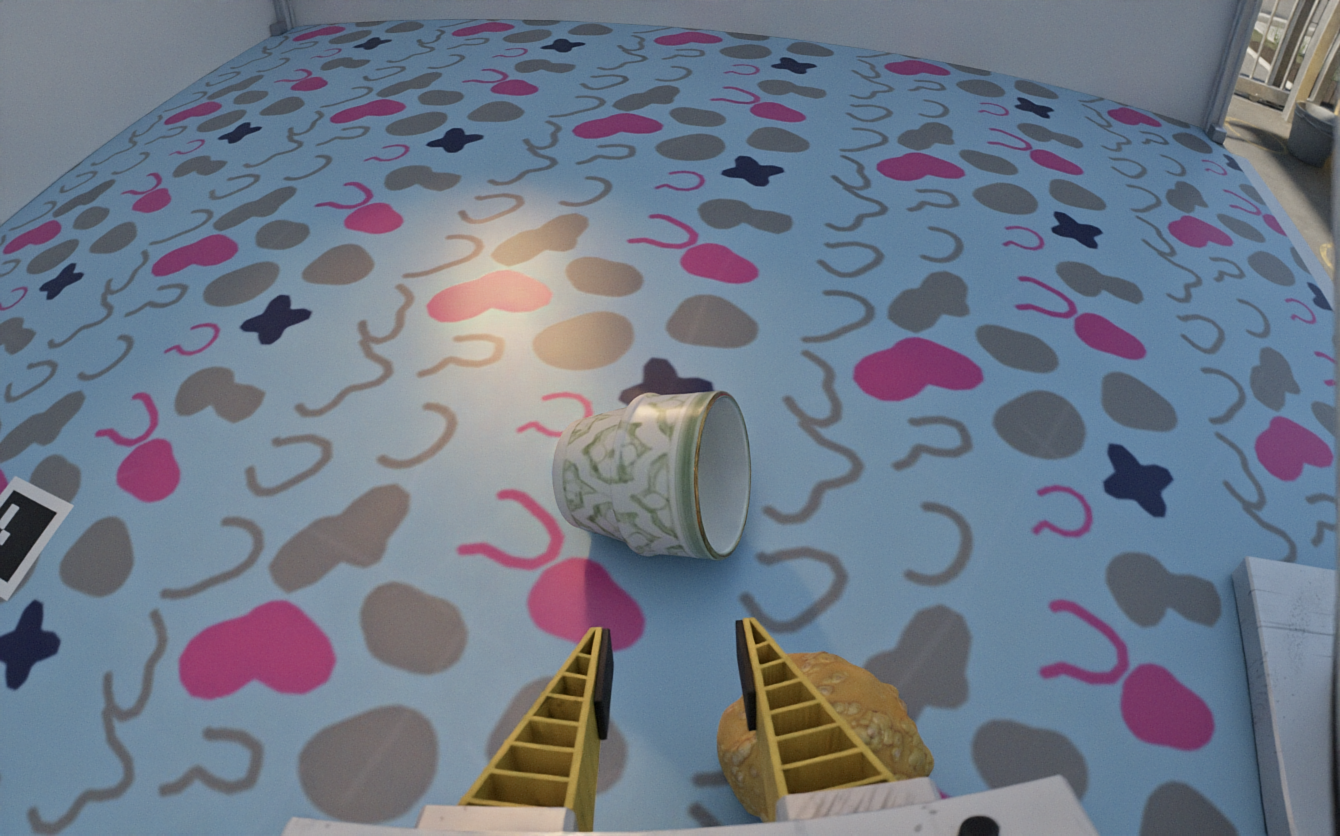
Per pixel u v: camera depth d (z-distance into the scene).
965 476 0.364
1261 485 0.350
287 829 0.100
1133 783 0.245
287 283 0.489
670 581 0.325
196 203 0.584
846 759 0.134
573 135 0.635
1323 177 2.738
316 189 0.584
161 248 0.534
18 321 0.476
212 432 0.389
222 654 0.294
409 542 0.340
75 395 0.413
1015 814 0.094
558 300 0.467
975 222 0.535
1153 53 0.692
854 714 0.211
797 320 0.451
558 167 0.592
